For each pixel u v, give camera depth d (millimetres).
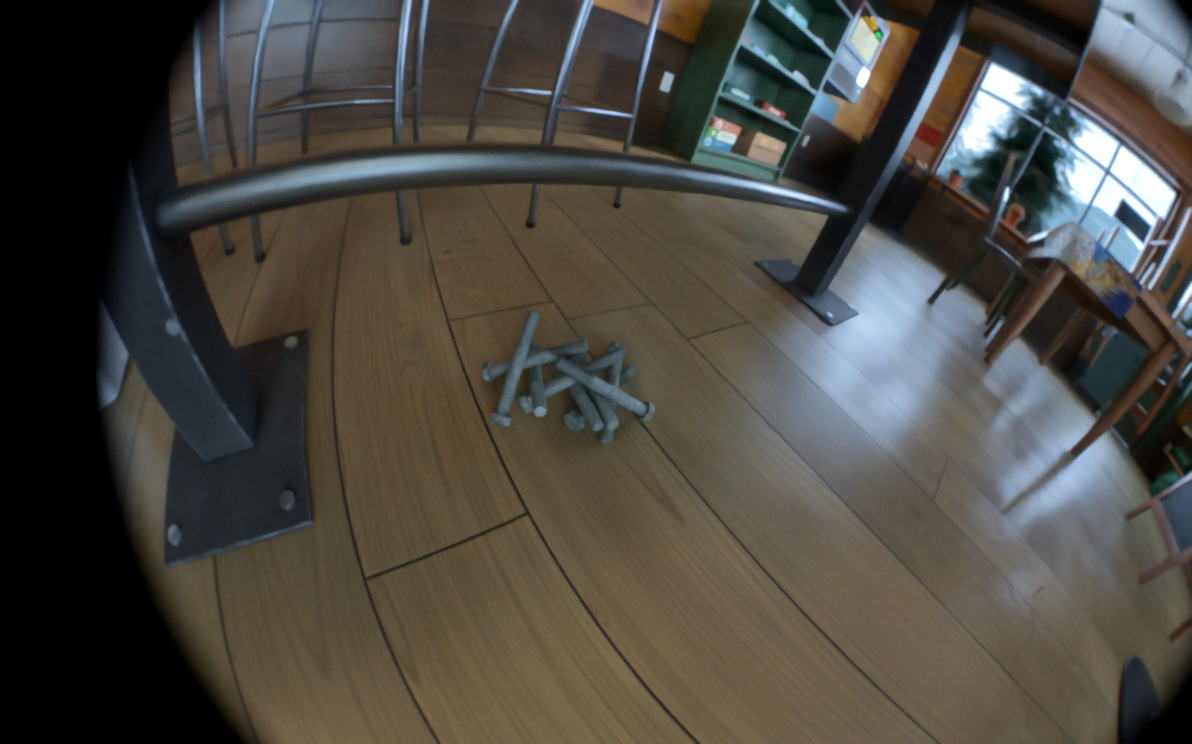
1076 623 350
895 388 777
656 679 234
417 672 162
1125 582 476
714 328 686
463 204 729
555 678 209
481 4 946
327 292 388
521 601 249
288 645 109
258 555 140
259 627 99
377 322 398
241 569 119
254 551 139
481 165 259
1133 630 322
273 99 573
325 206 531
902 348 985
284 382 260
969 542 469
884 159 741
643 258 806
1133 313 761
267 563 142
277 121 643
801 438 538
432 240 583
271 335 289
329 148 759
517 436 375
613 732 186
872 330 992
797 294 949
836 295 1069
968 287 3211
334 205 546
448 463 315
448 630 202
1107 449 1483
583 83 1550
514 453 358
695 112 1869
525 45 1218
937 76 598
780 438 523
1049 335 2740
